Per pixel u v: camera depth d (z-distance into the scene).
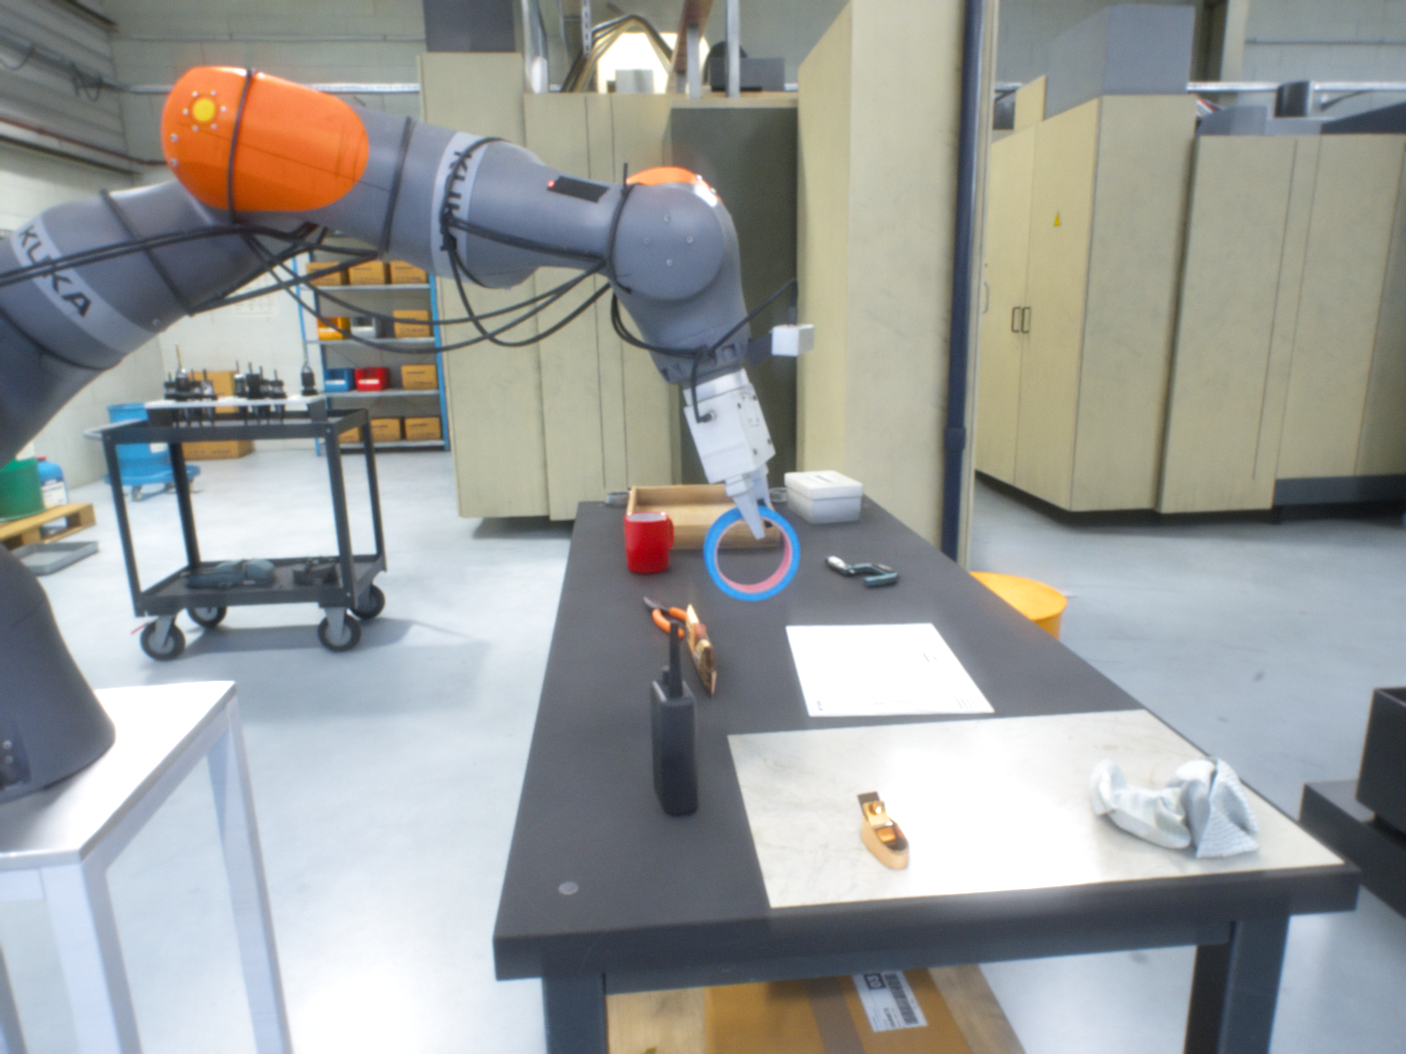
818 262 3.703
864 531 1.881
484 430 5.152
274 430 3.297
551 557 4.854
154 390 8.435
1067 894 0.726
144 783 0.922
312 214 0.821
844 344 3.334
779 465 4.385
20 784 0.888
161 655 3.490
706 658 1.098
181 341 8.585
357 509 6.141
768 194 4.081
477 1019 1.704
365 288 8.145
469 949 1.891
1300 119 5.567
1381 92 9.042
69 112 7.289
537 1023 1.692
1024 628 1.309
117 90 7.601
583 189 0.808
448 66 4.691
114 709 1.083
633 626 1.351
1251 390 4.985
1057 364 5.135
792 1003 1.185
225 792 1.159
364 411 3.721
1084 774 0.903
